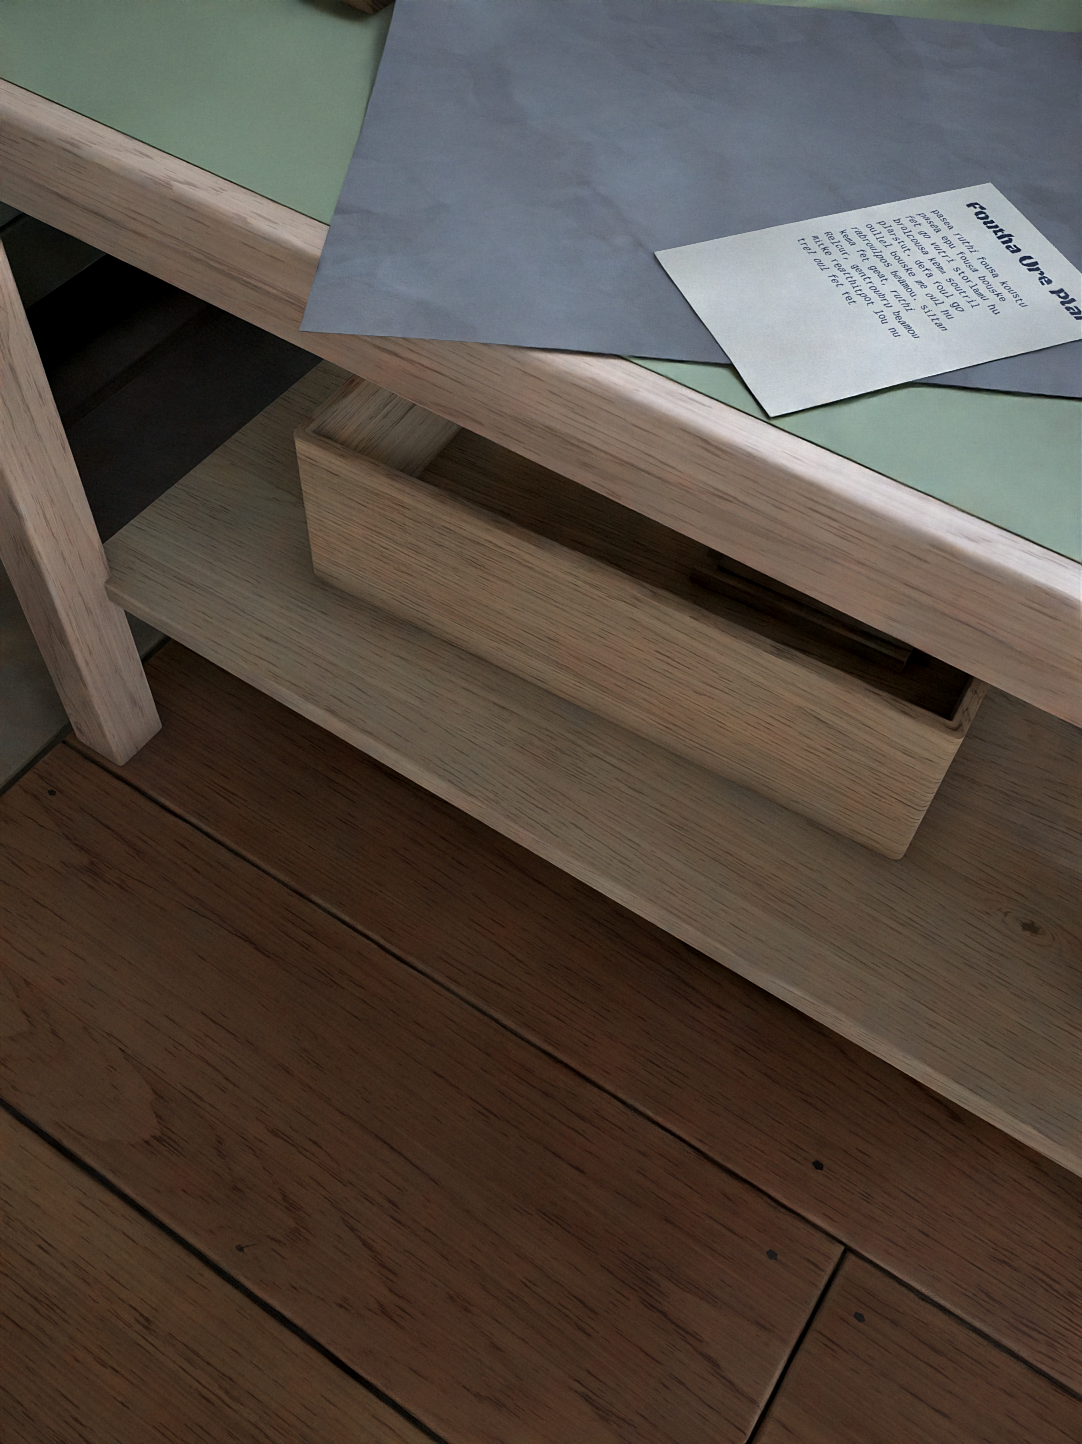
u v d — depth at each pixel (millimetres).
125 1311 748
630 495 465
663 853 739
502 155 437
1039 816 762
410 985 869
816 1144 817
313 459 757
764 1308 761
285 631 822
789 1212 793
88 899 897
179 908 896
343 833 934
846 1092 837
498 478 895
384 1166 800
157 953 876
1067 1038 683
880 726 666
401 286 396
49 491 759
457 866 922
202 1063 833
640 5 498
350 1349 741
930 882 734
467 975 874
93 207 451
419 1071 835
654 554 860
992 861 743
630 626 714
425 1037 848
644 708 761
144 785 951
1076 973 705
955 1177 808
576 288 398
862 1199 798
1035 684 419
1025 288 404
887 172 439
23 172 460
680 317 391
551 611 742
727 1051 850
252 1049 840
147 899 899
